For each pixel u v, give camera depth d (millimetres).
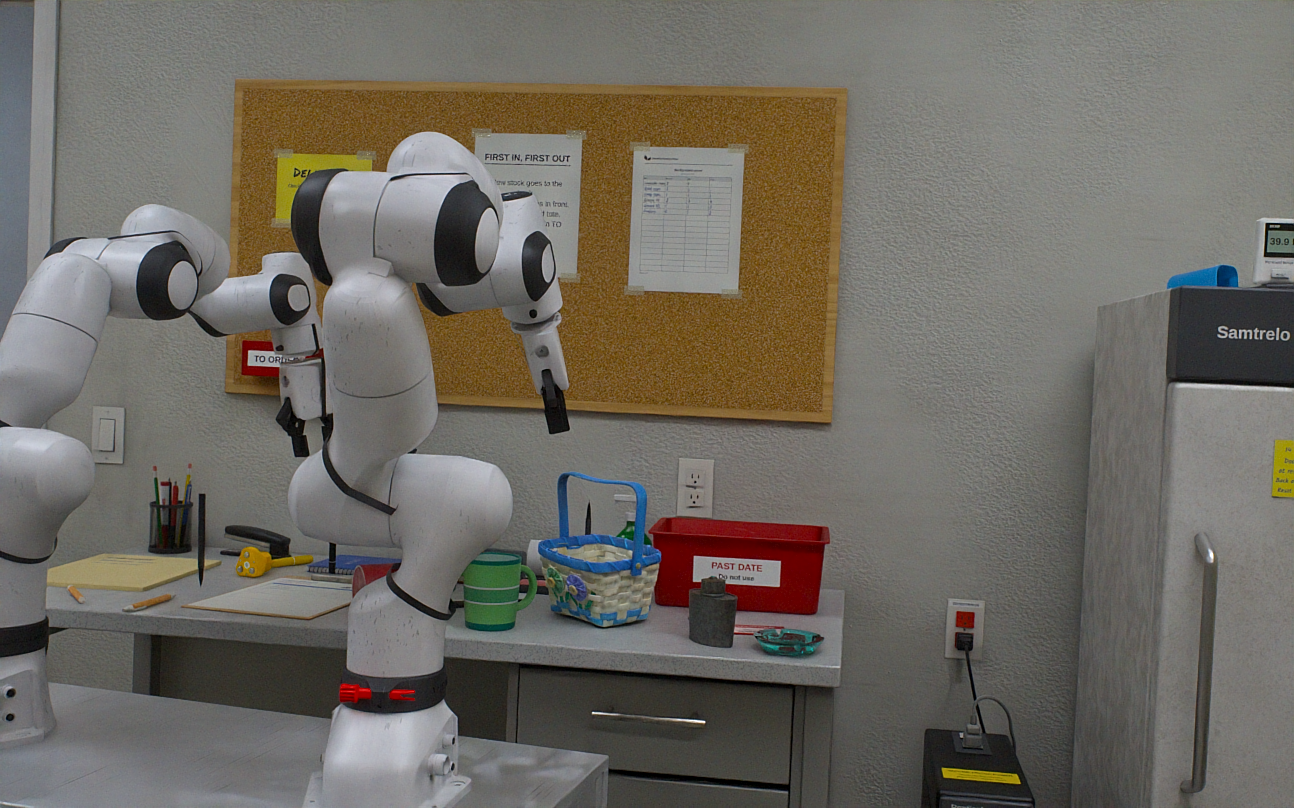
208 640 2647
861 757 2469
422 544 1425
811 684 1838
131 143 2642
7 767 1492
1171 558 1733
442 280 1317
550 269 1744
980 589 2431
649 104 2477
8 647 1587
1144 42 2365
